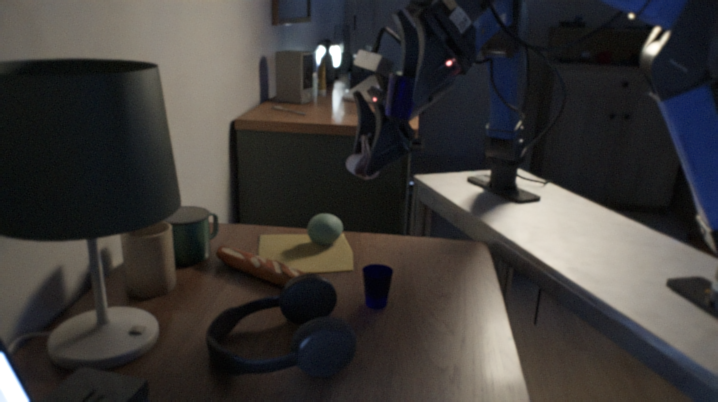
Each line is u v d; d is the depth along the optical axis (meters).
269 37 1.942
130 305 0.866
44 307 0.823
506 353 0.775
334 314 0.859
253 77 1.785
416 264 1.036
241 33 1.638
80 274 0.909
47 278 0.826
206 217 0.997
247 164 1.627
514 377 0.724
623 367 2.048
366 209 1.631
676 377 0.750
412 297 0.917
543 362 2.062
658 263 0.999
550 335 2.236
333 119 1.610
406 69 0.827
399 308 0.882
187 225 0.973
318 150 1.590
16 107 0.573
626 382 1.965
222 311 0.785
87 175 0.600
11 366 0.403
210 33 1.399
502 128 1.270
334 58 2.353
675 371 0.751
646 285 0.916
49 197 0.595
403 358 0.756
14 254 0.753
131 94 0.617
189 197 1.334
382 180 1.598
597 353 2.128
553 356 2.100
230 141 1.604
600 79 3.378
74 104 0.580
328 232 1.071
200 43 1.340
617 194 3.585
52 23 0.800
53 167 0.588
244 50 1.676
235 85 1.615
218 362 0.709
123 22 0.989
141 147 0.636
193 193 1.357
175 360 0.737
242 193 1.657
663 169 3.504
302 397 0.675
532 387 1.923
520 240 1.080
